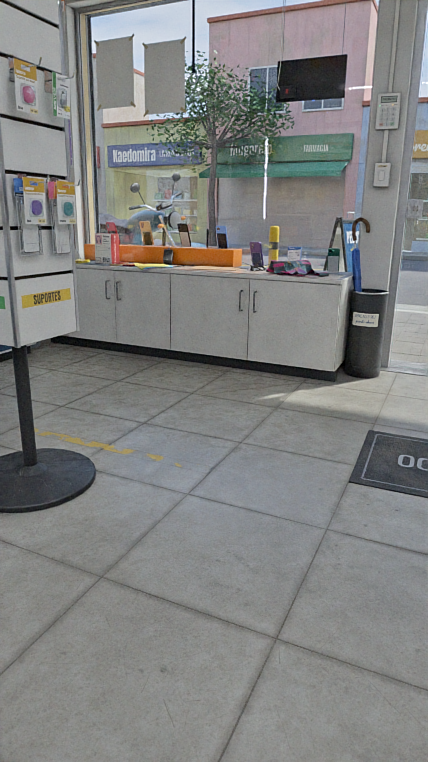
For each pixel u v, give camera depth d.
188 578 1.257
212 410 2.378
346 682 0.973
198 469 1.812
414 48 2.634
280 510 1.562
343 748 0.847
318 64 2.818
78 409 2.361
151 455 1.913
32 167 1.364
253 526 1.478
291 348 2.832
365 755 0.835
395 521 1.512
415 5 2.521
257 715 0.904
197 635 1.082
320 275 2.759
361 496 1.649
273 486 1.704
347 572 1.287
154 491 1.660
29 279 1.412
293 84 2.899
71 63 3.429
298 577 1.266
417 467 1.841
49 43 1.353
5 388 2.632
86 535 1.420
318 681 0.975
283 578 1.262
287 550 1.371
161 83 3.273
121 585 1.228
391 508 1.581
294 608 1.163
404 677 0.985
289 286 2.746
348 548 1.383
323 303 2.693
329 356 2.754
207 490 1.671
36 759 0.819
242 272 2.903
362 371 2.896
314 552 1.364
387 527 1.481
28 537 1.405
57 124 1.423
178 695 0.941
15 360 1.575
